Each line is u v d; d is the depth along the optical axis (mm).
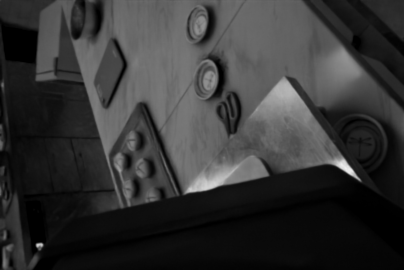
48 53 2178
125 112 1268
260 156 597
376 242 70
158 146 1047
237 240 84
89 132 3262
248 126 621
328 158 497
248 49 797
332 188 96
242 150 630
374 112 570
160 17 1103
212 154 882
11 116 2927
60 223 2539
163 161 1020
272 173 572
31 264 103
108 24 1416
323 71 646
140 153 1158
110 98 1374
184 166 973
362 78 588
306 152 526
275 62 735
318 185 100
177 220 100
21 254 2341
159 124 1083
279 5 732
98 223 112
